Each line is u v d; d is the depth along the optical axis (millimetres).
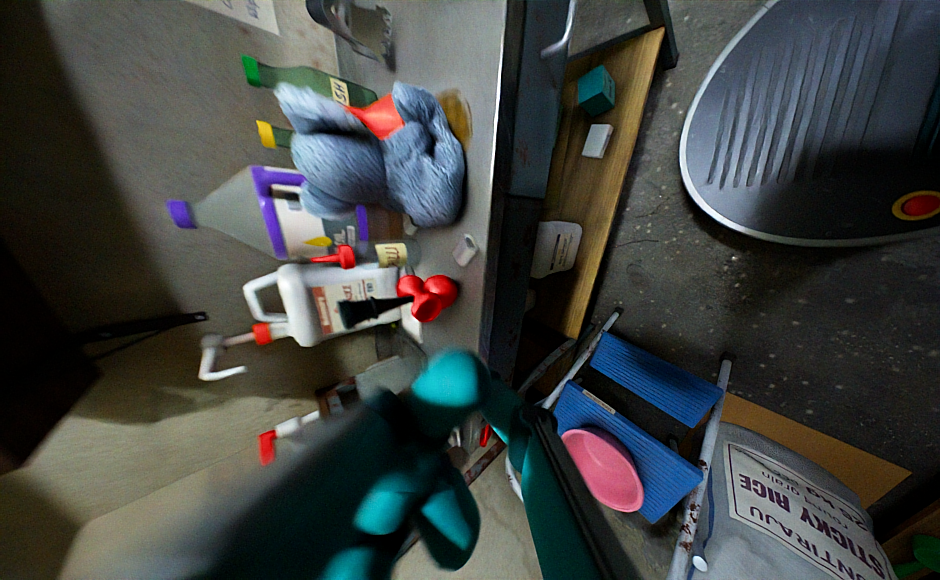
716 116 469
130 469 433
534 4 245
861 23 327
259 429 578
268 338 445
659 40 528
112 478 419
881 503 534
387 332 740
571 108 703
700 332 750
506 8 211
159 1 303
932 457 470
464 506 74
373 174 246
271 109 415
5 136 260
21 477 343
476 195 296
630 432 528
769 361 642
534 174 344
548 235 622
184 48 330
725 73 446
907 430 490
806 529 461
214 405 497
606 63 616
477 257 322
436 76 304
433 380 61
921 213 323
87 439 383
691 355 781
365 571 53
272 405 582
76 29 269
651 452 502
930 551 449
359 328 539
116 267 352
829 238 397
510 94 247
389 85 404
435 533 68
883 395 507
